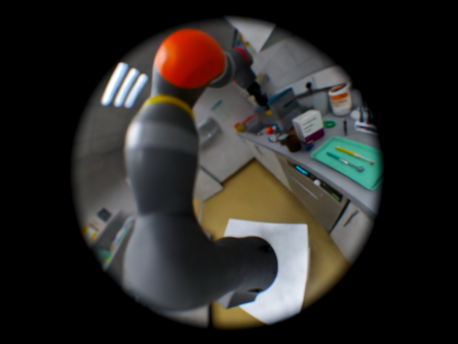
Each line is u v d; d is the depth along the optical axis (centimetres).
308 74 37.6
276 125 67.3
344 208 25.2
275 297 15.5
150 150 9.2
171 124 10.4
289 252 23.9
